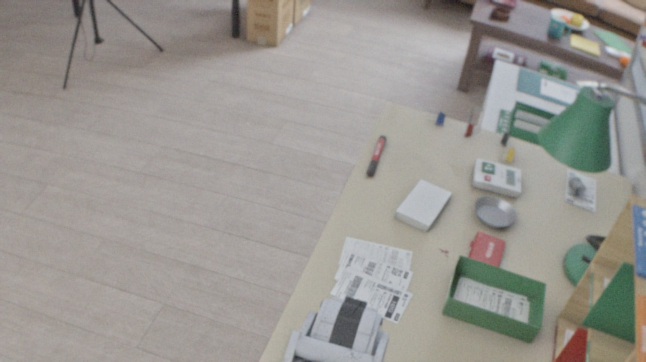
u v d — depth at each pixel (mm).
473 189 1219
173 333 1906
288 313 1008
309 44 3033
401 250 1103
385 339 532
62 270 2042
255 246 2137
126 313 1944
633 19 2838
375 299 1032
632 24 2851
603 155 855
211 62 2883
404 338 989
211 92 2713
